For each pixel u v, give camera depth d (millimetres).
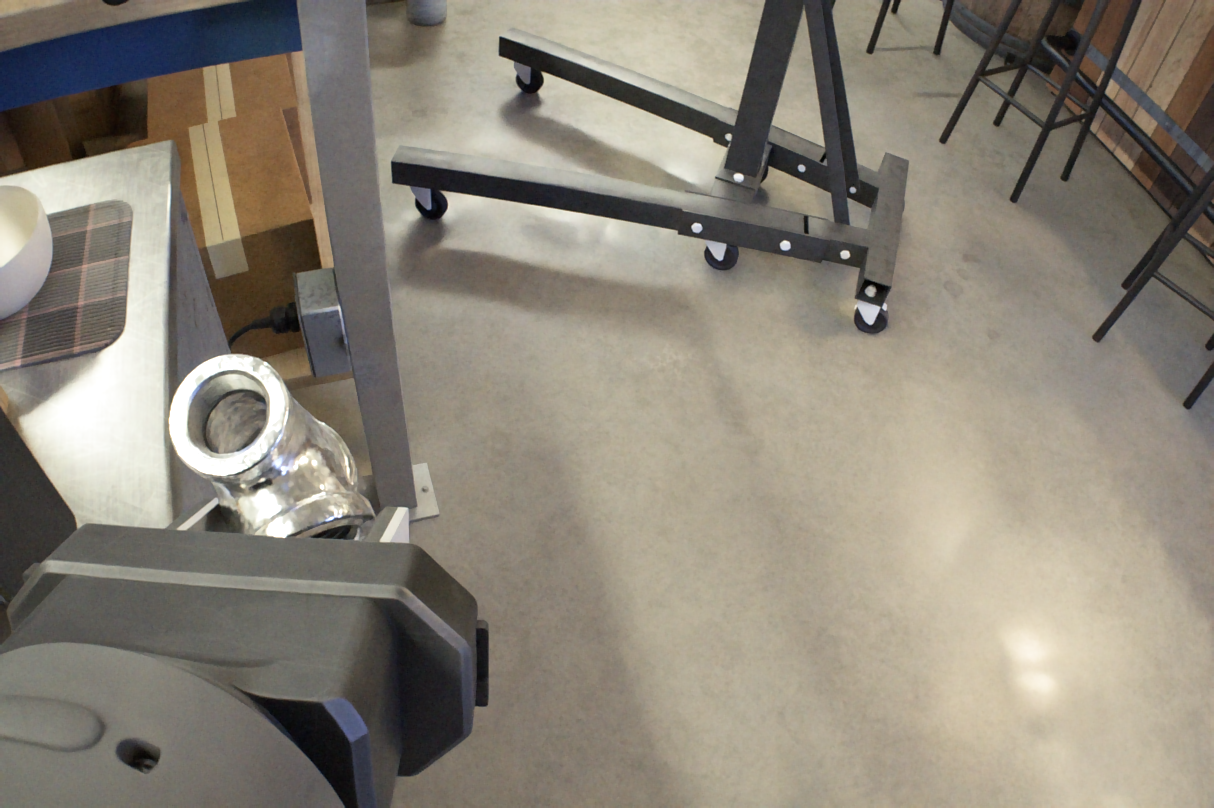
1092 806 1184
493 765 1148
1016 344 1766
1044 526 1493
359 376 1083
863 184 1792
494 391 1528
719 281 1759
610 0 2441
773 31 1481
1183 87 1992
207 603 178
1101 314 1871
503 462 1444
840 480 1501
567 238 1783
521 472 1436
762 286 1766
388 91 2040
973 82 2034
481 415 1495
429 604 193
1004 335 1777
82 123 1441
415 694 196
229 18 774
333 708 152
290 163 1127
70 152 1341
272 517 245
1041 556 1453
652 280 1737
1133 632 1378
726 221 1654
